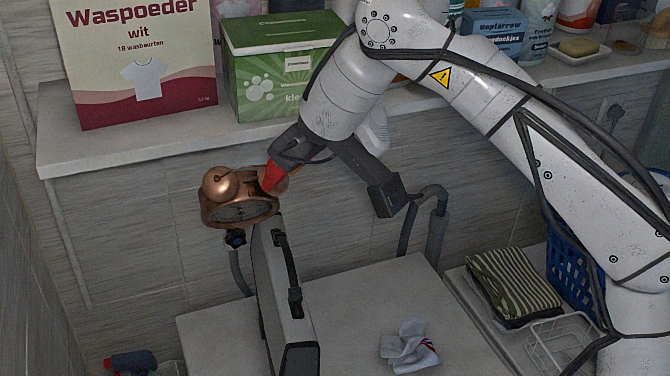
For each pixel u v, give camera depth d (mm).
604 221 500
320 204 1242
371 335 1184
